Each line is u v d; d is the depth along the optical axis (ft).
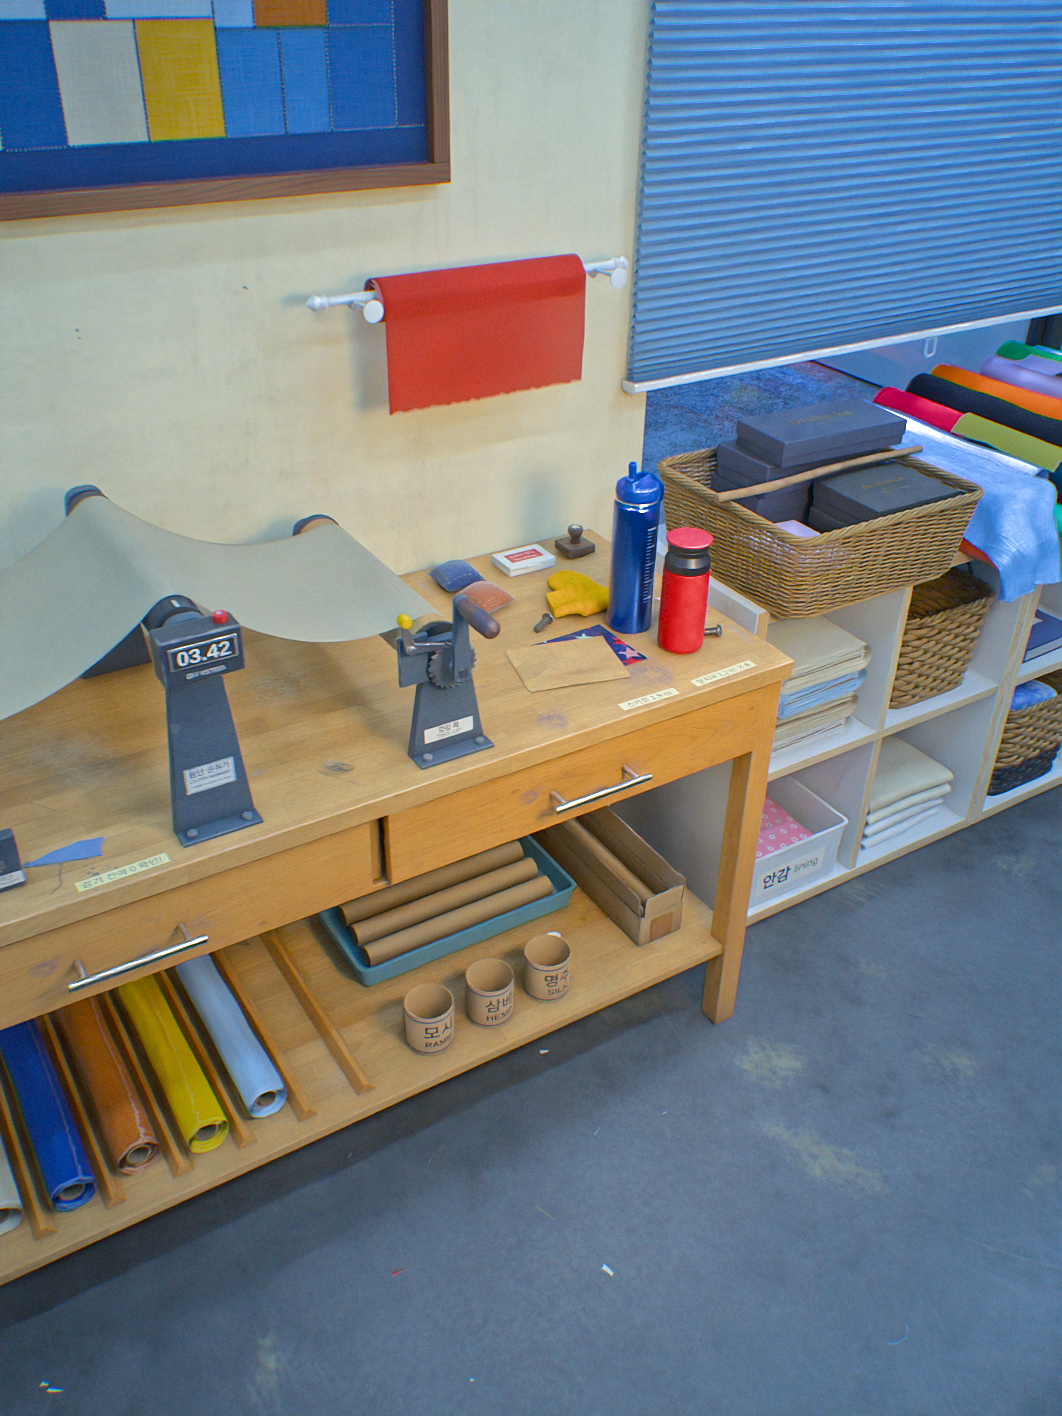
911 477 7.433
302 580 5.783
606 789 5.908
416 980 7.129
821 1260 6.389
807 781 9.005
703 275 7.214
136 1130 5.964
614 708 5.962
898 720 8.358
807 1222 6.576
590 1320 6.091
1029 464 7.958
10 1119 6.182
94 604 4.987
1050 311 8.970
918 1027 7.762
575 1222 6.549
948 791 9.261
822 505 7.378
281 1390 5.772
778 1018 7.804
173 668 4.507
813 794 8.871
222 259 5.806
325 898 5.443
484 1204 6.631
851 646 7.744
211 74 5.373
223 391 6.108
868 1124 7.124
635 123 6.626
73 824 5.123
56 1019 6.813
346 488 6.730
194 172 5.522
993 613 8.654
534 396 7.102
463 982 7.122
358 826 5.348
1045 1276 6.337
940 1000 7.962
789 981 8.081
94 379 5.752
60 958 4.841
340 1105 6.367
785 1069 7.456
